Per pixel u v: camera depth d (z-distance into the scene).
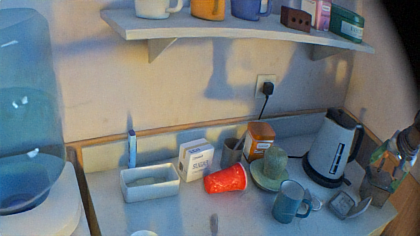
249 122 0.884
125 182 0.886
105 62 0.764
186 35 0.532
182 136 0.918
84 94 0.812
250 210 0.770
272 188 0.768
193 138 0.929
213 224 0.747
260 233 0.708
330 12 0.596
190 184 0.869
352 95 0.912
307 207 0.729
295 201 0.656
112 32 0.714
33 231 0.636
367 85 0.804
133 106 0.859
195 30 0.527
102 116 0.864
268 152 0.763
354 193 0.748
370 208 0.687
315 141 0.803
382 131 0.772
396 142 0.391
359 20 0.533
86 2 0.656
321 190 0.784
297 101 0.935
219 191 0.811
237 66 0.819
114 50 0.746
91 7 0.666
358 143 0.730
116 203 0.842
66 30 0.694
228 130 0.932
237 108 0.917
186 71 0.811
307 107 0.960
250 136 0.874
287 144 0.971
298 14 0.547
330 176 0.769
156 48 0.694
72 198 0.699
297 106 0.950
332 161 0.743
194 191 0.847
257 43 0.775
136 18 0.583
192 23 0.547
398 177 0.369
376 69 0.725
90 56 0.747
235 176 0.788
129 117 0.880
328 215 0.707
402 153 0.373
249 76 0.846
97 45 0.731
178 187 0.826
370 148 0.855
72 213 0.676
